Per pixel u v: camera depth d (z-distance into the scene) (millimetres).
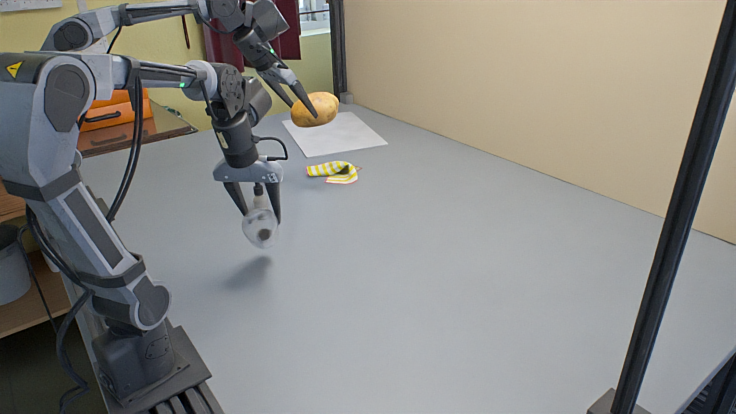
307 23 2827
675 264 528
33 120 453
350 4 1765
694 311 822
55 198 496
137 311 601
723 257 955
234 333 805
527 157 1341
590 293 870
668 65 995
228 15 956
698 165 470
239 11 958
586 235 1038
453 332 794
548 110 1246
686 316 812
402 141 1548
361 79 1845
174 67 609
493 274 927
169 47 2270
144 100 1901
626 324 799
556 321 810
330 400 683
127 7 923
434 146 1504
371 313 839
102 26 911
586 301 852
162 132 1786
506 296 869
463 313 833
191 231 1096
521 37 1247
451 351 757
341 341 782
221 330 812
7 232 1931
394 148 1498
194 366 696
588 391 684
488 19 1310
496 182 1272
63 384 1790
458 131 1521
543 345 763
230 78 722
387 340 782
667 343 760
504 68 1316
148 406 638
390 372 724
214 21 2307
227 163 817
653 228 1055
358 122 1708
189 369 691
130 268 581
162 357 666
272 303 869
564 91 1195
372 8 1675
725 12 418
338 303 865
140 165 1435
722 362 732
